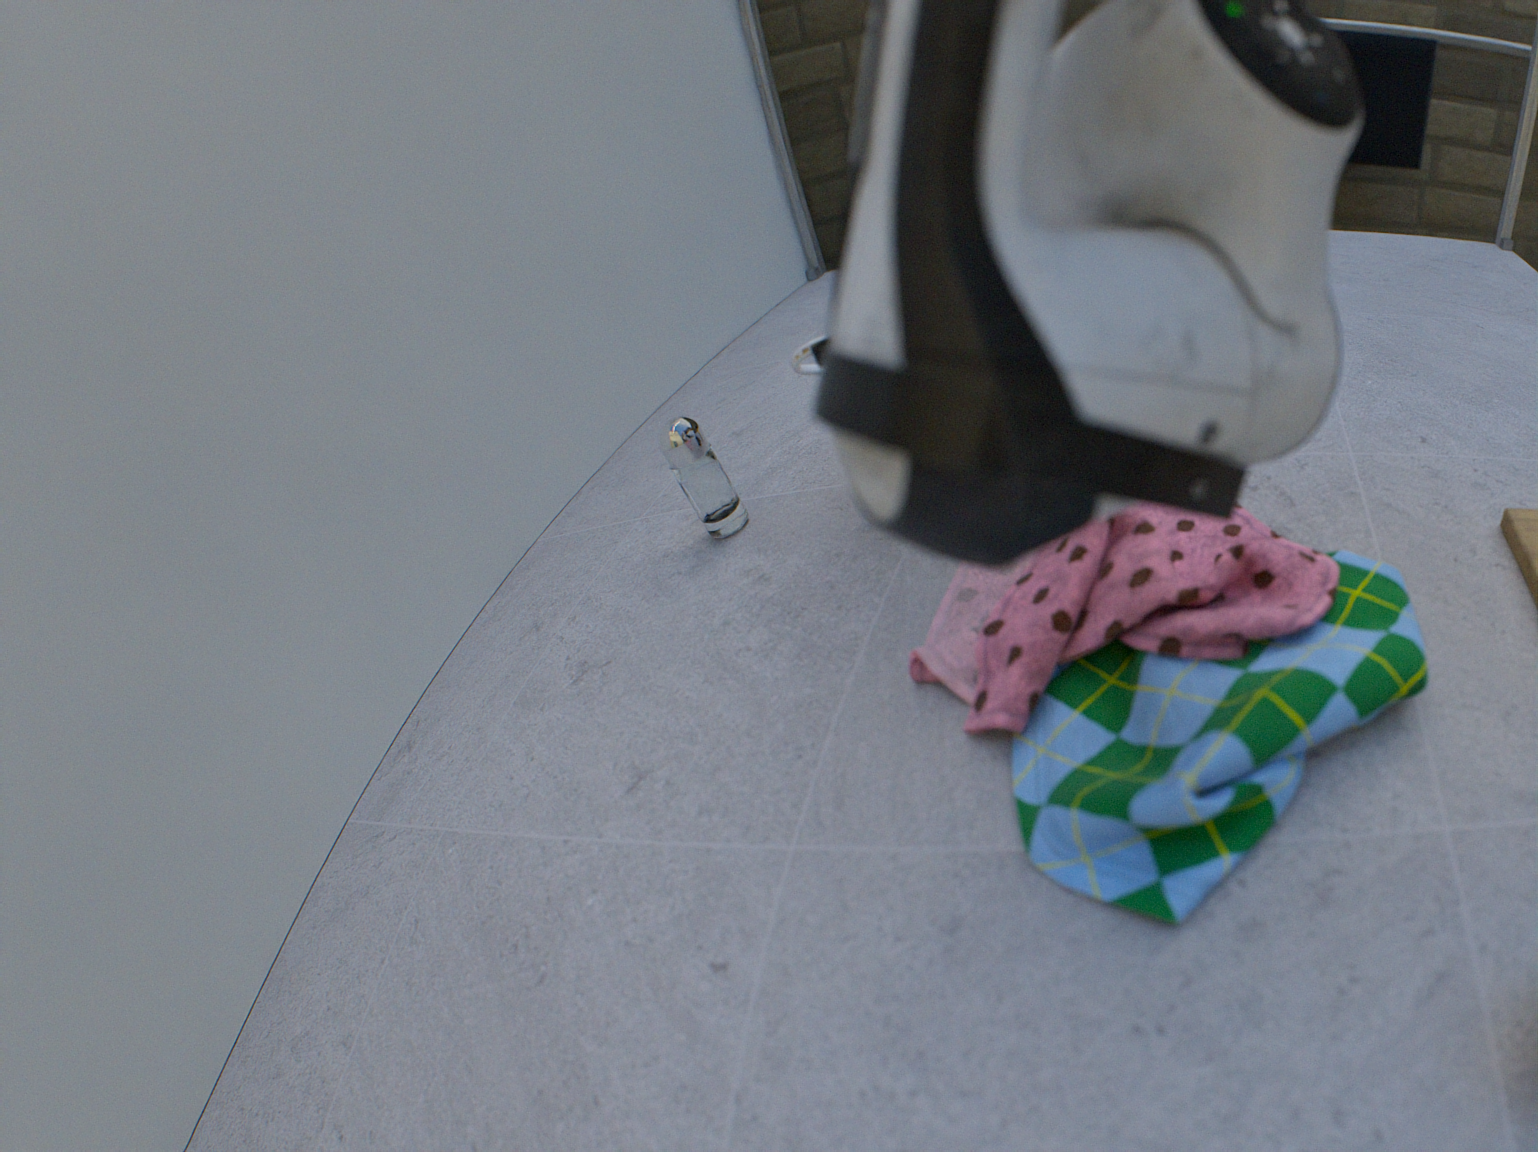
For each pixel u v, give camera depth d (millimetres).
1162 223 200
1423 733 349
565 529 451
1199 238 187
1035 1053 241
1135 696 339
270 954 168
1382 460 510
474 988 207
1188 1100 235
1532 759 341
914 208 116
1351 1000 263
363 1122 144
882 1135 213
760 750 319
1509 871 302
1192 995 261
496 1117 173
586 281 445
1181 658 341
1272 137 154
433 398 300
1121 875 283
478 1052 188
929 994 251
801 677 352
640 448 539
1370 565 401
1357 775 331
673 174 524
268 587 182
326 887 210
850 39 1180
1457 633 395
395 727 291
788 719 333
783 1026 233
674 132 501
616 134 417
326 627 229
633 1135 189
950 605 387
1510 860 305
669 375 608
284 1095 132
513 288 356
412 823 254
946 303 126
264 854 175
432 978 202
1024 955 266
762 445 524
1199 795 291
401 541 291
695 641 367
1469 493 489
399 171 207
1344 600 371
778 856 282
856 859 286
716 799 298
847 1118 215
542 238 372
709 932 253
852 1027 238
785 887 273
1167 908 270
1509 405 589
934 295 125
